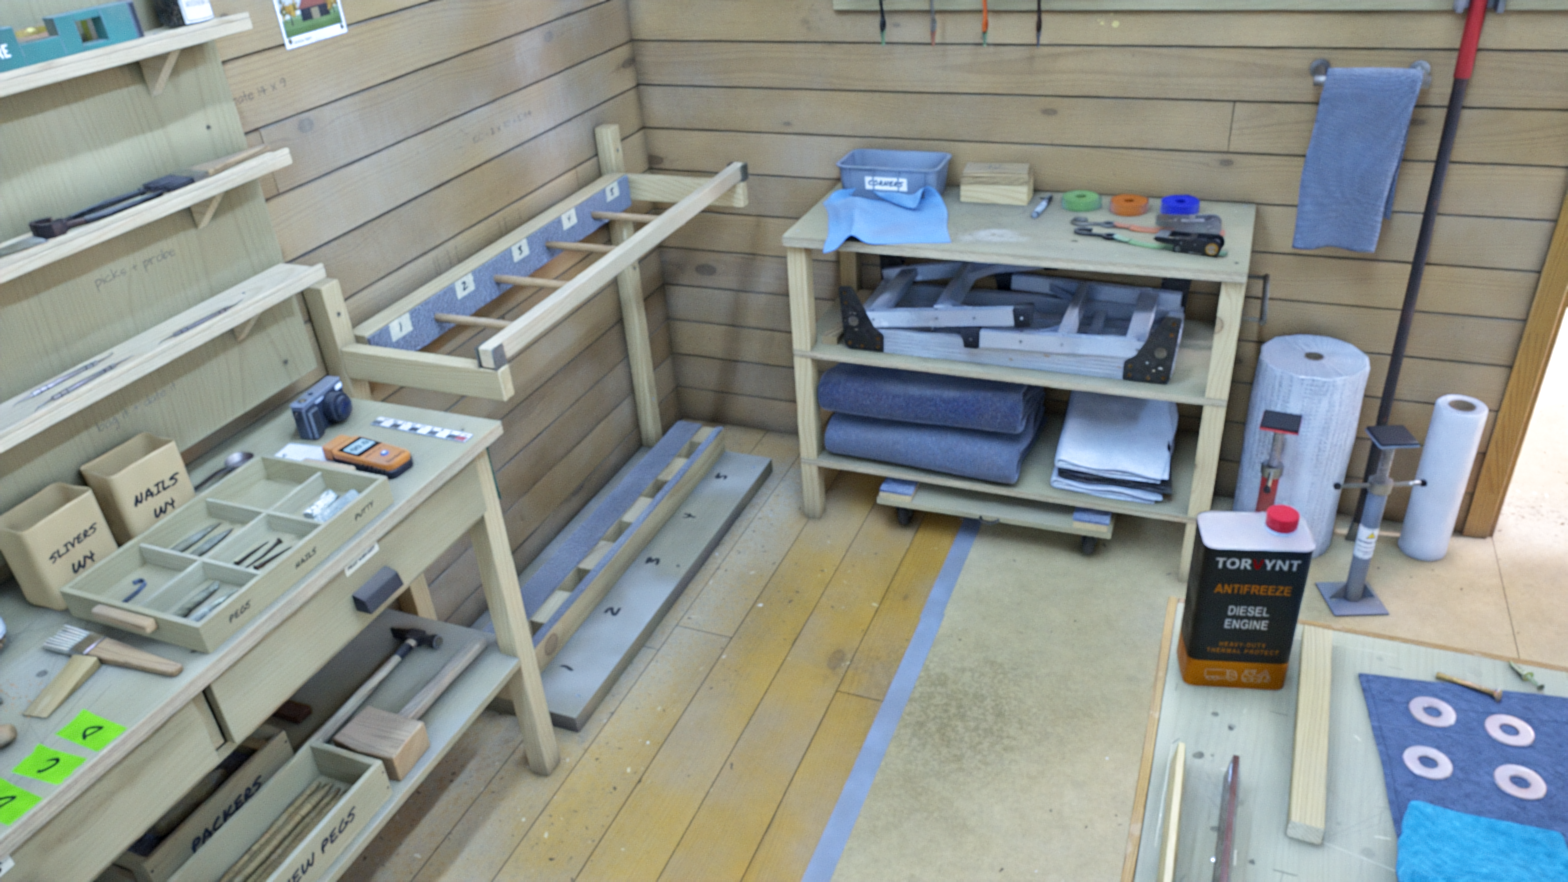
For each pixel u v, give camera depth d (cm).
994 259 238.6
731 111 290.5
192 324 163.7
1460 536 272.0
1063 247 237.8
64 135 149.1
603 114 283.0
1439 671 123.0
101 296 157.2
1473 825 104.4
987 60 259.4
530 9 249.0
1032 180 264.2
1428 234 234.9
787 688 242.1
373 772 176.4
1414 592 255.4
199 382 174.4
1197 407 283.0
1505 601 250.7
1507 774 109.4
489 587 201.2
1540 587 254.0
